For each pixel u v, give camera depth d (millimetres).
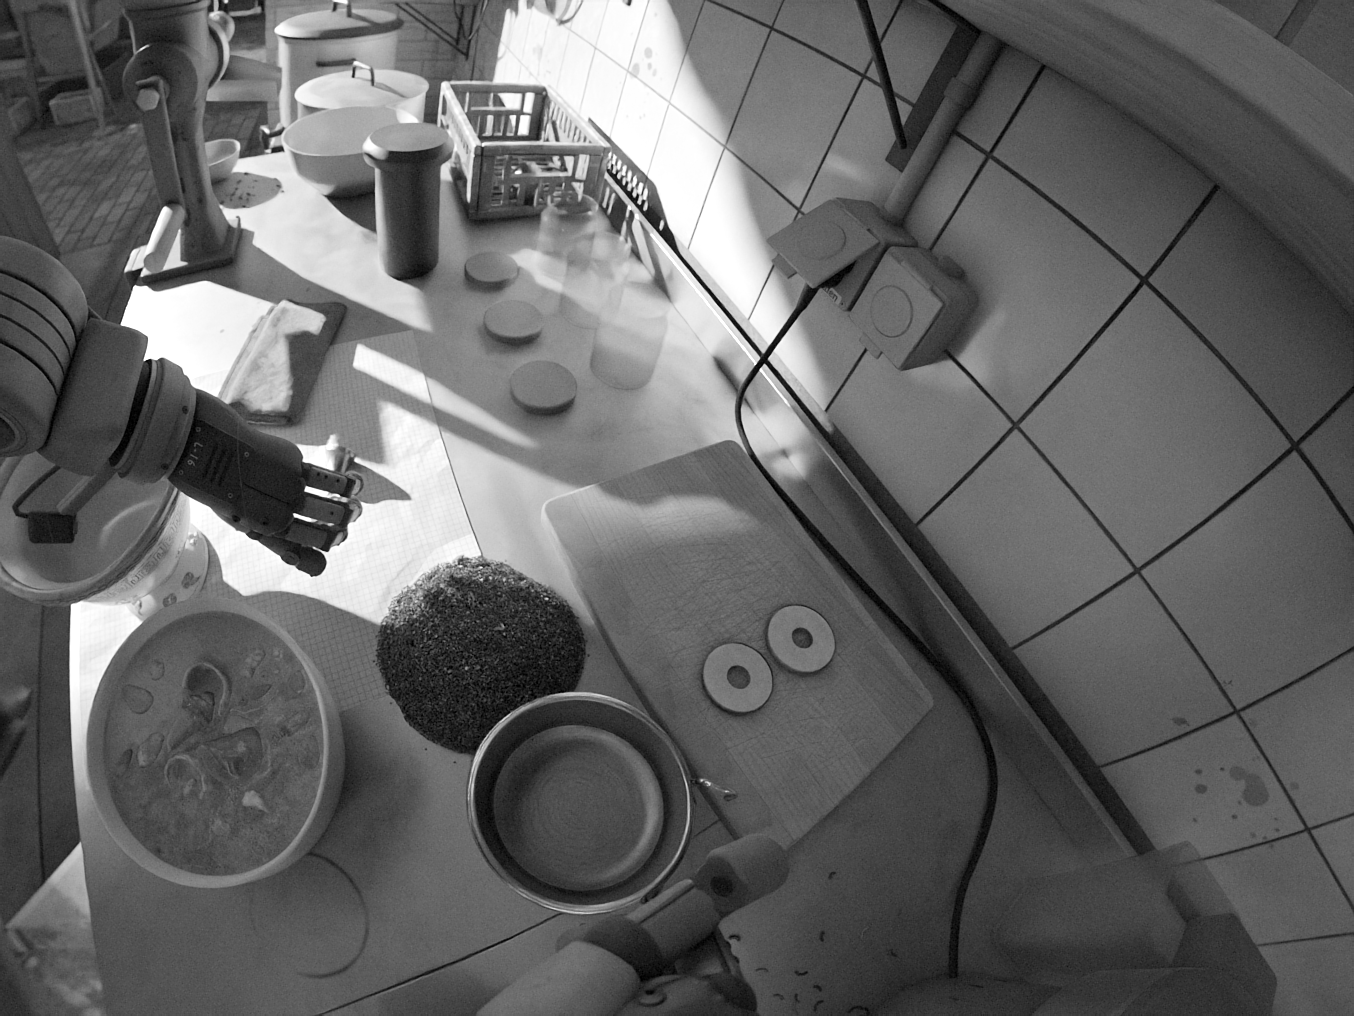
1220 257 252
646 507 441
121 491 209
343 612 297
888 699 401
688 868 282
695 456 498
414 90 838
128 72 206
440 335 497
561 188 757
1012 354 387
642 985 69
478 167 578
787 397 558
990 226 374
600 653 364
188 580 238
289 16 1101
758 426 587
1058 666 403
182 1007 88
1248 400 257
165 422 151
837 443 562
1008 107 333
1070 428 363
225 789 148
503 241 639
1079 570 377
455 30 1580
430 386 453
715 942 91
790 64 476
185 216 323
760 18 487
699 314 637
